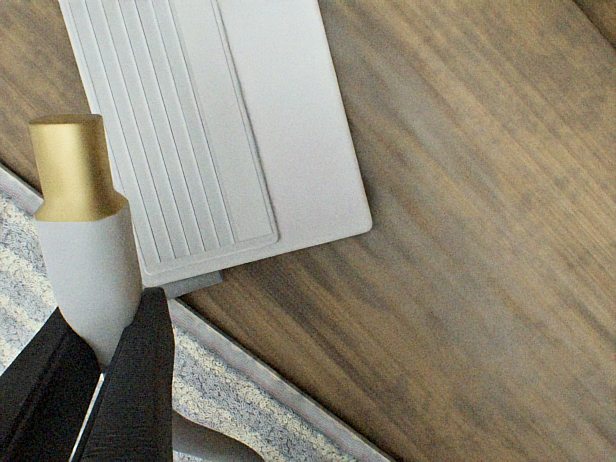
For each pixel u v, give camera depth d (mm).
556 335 201
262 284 202
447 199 197
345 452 204
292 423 203
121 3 161
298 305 203
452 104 194
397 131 195
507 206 197
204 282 193
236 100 163
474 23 191
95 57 163
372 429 207
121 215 82
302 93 164
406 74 193
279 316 204
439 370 204
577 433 205
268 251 169
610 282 199
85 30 162
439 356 203
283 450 205
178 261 168
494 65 192
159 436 71
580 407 204
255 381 202
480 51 192
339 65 193
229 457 140
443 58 192
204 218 167
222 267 171
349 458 204
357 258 200
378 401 206
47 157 75
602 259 198
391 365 204
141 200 167
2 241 199
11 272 200
